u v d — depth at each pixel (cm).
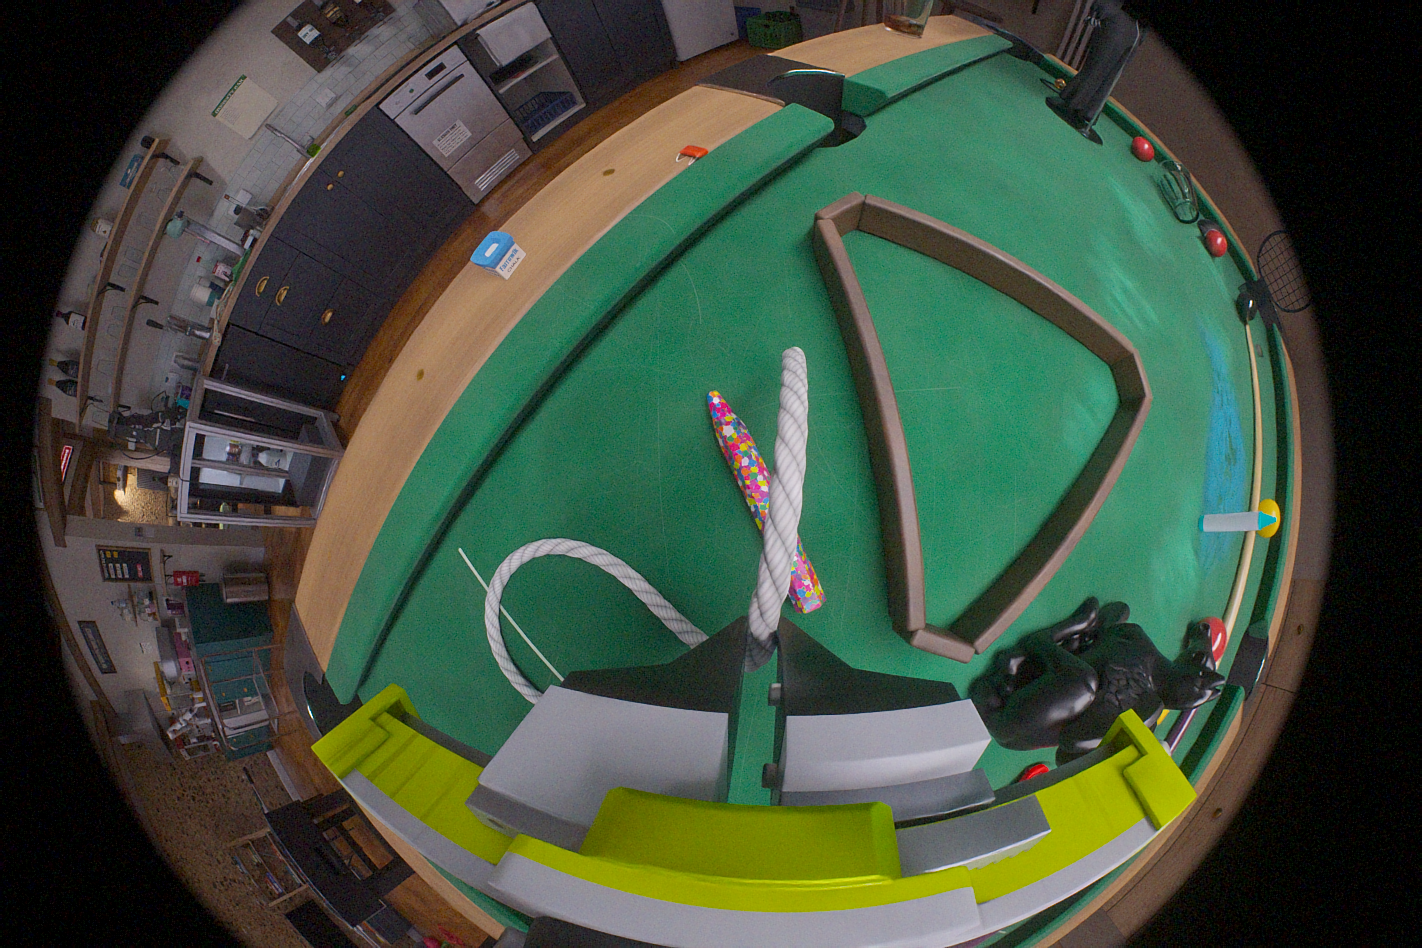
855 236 19.5
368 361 146.1
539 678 20.6
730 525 19.3
